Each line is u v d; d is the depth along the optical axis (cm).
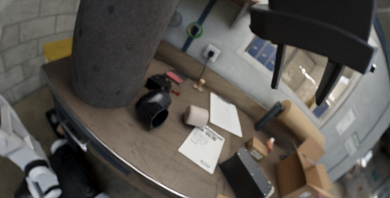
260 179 34.6
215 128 61.8
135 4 22.6
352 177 356.1
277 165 59.2
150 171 31.9
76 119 30.6
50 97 93.4
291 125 67.6
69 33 97.7
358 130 62.1
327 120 77.4
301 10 5.2
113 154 30.5
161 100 43.7
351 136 67.6
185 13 77.7
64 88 33.0
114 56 29.1
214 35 79.7
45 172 24.2
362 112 55.1
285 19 6.3
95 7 19.8
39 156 23.8
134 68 35.8
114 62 30.3
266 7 7.7
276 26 7.1
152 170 32.5
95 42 24.8
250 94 89.9
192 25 73.5
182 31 84.0
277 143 84.2
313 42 5.9
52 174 29.2
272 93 84.5
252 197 32.7
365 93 48.5
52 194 30.4
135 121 42.3
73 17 89.4
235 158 40.3
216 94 91.7
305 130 65.1
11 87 43.1
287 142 93.5
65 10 73.4
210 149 49.5
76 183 53.1
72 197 44.9
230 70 87.0
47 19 58.8
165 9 29.0
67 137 60.3
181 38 86.4
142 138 38.9
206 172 40.4
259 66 81.5
